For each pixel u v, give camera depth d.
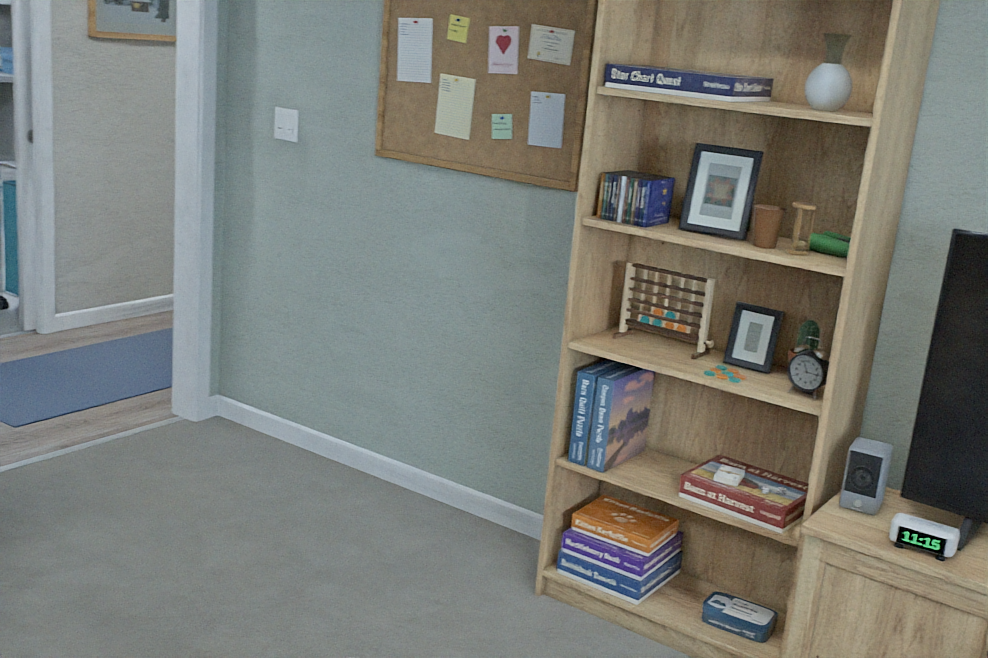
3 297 5.661
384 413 3.982
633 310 3.164
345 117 3.861
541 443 3.604
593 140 2.966
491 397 3.692
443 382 3.801
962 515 2.609
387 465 4.000
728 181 2.904
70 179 5.284
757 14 2.933
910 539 2.516
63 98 5.162
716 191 2.918
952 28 2.699
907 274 2.852
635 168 3.194
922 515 2.734
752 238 2.926
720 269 3.109
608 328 3.276
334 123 3.895
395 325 3.884
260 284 4.245
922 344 2.859
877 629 2.575
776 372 2.984
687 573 3.330
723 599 3.093
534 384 3.582
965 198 2.743
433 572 3.382
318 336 4.111
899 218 2.841
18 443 4.052
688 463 3.242
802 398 2.781
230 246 4.307
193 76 4.081
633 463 3.203
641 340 3.177
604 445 3.095
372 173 3.832
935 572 2.456
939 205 2.781
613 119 3.029
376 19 3.712
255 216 4.200
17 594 3.058
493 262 3.597
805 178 2.929
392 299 3.873
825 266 2.644
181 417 4.431
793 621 2.685
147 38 5.434
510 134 3.461
